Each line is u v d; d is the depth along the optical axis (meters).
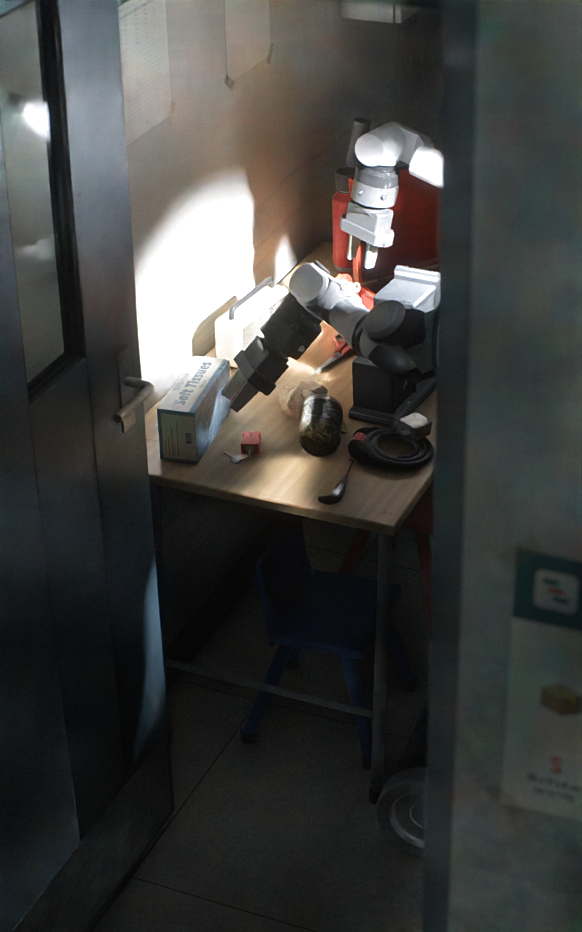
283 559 3.726
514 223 1.459
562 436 1.540
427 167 3.491
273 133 3.925
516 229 1.461
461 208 1.472
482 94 1.414
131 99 3.290
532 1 1.359
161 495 3.546
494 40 1.388
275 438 3.480
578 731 1.687
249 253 3.933
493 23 1.381
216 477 3.361
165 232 3.533
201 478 3.358
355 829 3.582
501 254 1.478
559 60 1.374
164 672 3.727
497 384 1.540
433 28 4.770
